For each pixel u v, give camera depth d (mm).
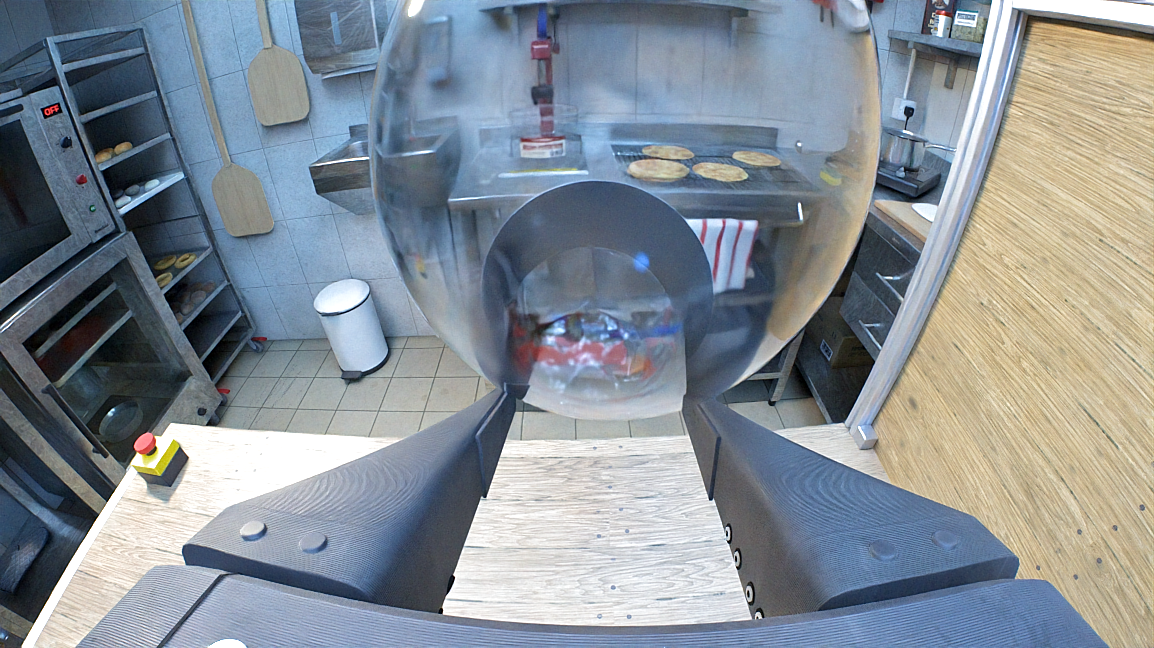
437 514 79
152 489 573
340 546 58
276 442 676
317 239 1796
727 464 98
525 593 496
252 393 1805
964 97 1227
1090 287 270
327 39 1207
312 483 76
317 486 75
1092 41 222
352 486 76
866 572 51
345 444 680
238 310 1893
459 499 92
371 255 1857
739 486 88
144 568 462
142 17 1128
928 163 1472
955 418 458
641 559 529
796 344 1509
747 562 78
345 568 55
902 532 57
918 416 532
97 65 983
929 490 495
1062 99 270
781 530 66
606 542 551
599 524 573
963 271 443
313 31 1184
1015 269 362
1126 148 216
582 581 508
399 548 63
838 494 71
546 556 536
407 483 79
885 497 68
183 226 1703
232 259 1828
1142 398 216
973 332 430
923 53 1317
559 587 502
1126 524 216
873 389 606
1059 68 264
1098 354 262
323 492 73
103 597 411
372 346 1867
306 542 57
